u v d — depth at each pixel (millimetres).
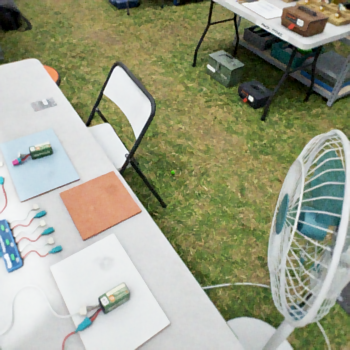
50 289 911
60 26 3678
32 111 1459
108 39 3553
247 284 1704
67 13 3963
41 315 862
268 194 2128
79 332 830
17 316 857
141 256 997
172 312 886
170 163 2289
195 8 4320
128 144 2400
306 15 2157
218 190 2141
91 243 1018
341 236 575
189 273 967
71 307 872
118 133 2454
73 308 870
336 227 834
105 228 1049
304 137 2575
